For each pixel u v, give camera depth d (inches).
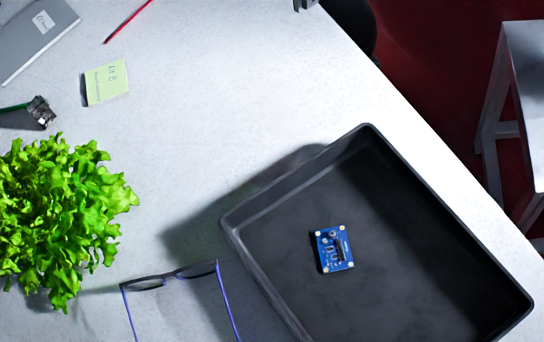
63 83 36.01
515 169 57.18
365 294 24.61
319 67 33.39
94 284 26.77
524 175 56.51
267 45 35.08
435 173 28.01
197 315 25.16
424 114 63.54
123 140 32.37
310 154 29.93
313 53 34.11
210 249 27.36
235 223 27.56
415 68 67.66
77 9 40.42
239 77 33.89
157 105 33.58
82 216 25.96
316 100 32.00
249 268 24.69
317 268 25.83
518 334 21.82
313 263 26.03
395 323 23.43
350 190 28.16
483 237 25.35
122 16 38.98
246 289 25.75
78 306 26.00
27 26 39.76
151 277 25.02
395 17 73.10
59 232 26.14
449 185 27.45
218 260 26.92
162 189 29.95
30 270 24.84
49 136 30.75
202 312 25.24
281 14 36.49
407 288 24.42
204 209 28.84
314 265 25.96
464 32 69.77
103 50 37.23
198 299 25.71
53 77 36.52
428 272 24.73
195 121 32.42
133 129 32.75
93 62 36.70
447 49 68.60
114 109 33.92
